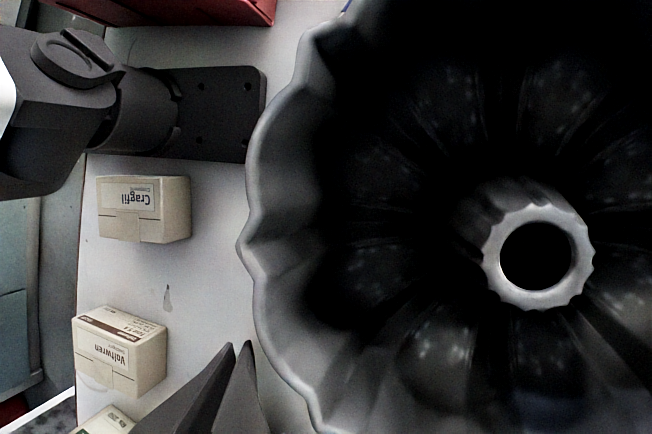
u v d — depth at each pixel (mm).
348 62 170
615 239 194
